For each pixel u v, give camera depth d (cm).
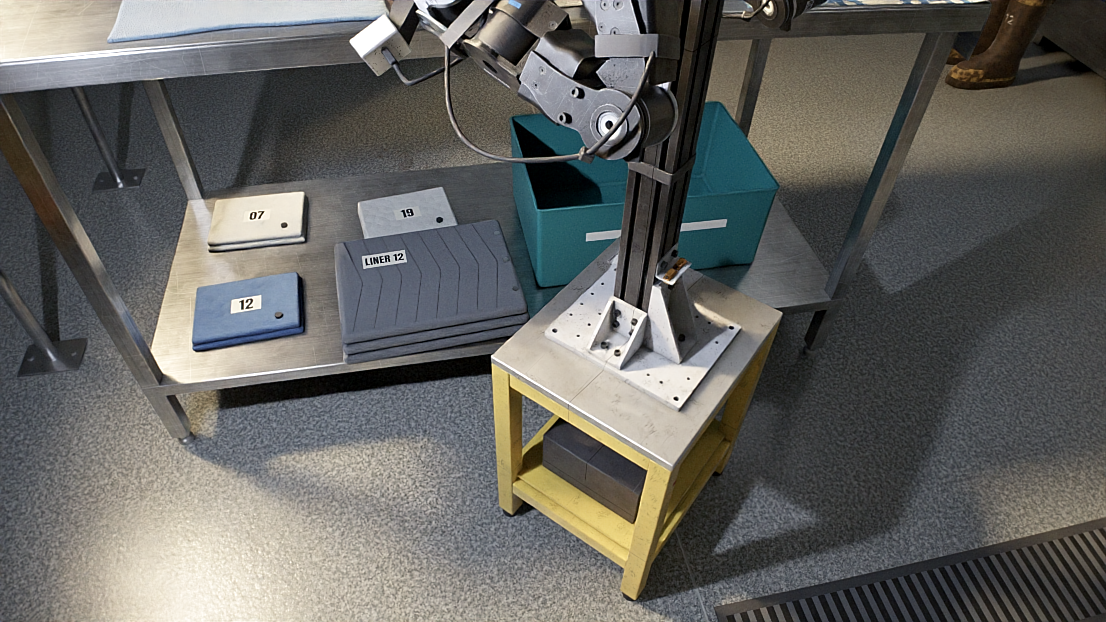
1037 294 192.8
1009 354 176.7
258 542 135.2
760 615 128.8
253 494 142.3
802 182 224.9
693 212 150.7
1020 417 162.9
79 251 110.7
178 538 134.9
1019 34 259.9
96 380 160.3
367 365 143.0
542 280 156.3
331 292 154.8
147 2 96.6
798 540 139.9
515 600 129.7
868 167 232.5
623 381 105.8
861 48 295.0
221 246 161.8
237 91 251.7
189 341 143.5
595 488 125.1
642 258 98.7
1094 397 167.8
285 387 161.3
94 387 158.9
